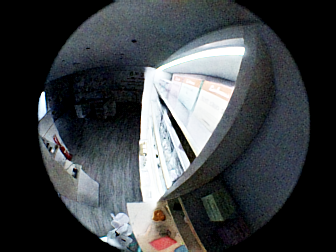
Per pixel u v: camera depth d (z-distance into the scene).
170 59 0.292
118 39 0.467
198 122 0.497
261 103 0.075
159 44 0.790
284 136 0.071
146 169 0.975
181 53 0.184
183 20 0.233
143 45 0.827
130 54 1.324
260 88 0.054
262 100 0.072
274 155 0.098
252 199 0.103
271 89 0.071
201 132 0.466
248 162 0.194
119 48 0.807
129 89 4.298
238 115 0.064
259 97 0.063
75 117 1.902
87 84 2.874
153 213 0.419
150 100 1.131
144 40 0.644
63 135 0.897
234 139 0.095
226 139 0.082
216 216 0.110
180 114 0.744
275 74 0.072
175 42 0.674
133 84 4.328
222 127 0.080
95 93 3.320
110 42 0.472
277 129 0.102
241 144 0.136
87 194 0.358
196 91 0.275
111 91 3.679
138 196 1.066
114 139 2.090
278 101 0.092
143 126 1.364
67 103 1.761
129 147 2.067
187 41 0.590
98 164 1.227
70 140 1.066
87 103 1.948
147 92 1.065
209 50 0.100
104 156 1.492
